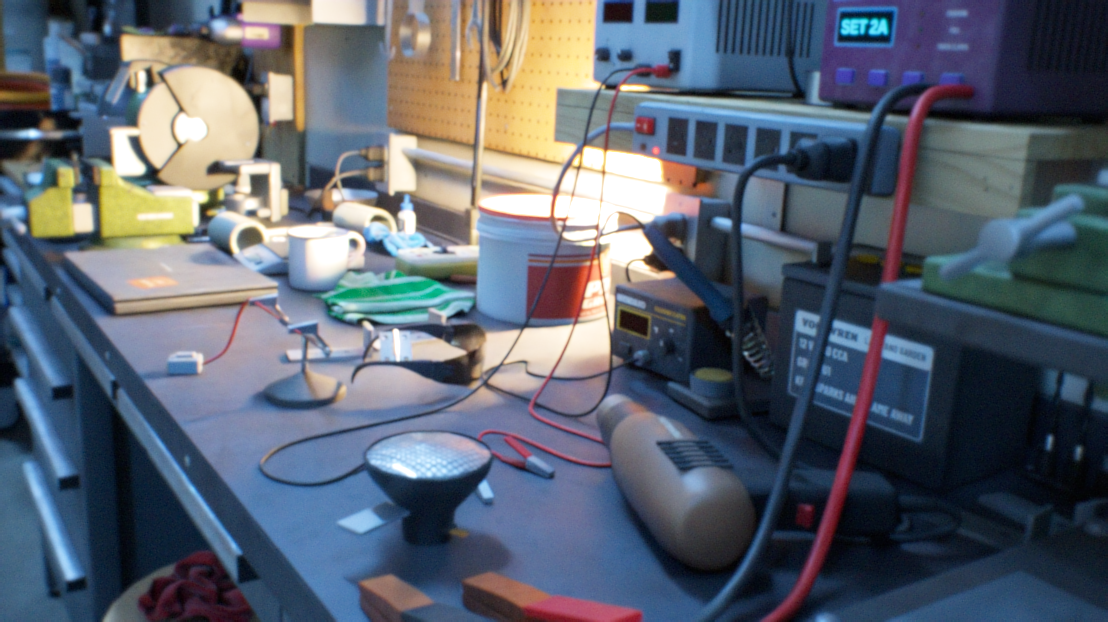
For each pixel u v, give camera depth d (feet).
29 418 6.717
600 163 4.968
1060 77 2.580
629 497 2.531
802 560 2.434
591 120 3.614
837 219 3.882
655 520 2.339
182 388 3.422
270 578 2.450
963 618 1.970
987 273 1.590
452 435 2.496
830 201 3.902
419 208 6.708
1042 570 2.197
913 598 2.056
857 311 3.002
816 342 2.413
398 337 4.080
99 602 5.836
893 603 2.033
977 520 2.658
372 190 7.311
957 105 2.555
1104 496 2.833
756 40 3.497
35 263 5.601
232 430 3.076
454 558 2.367
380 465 2.337
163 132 6.260
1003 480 2.969
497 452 3.002
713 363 3.679
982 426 2.895
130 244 5.321
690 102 3.173
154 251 5.138
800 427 2.356
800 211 4.033
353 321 4.268
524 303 4.400
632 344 3.828
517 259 4.368
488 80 5.780
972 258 1.447
